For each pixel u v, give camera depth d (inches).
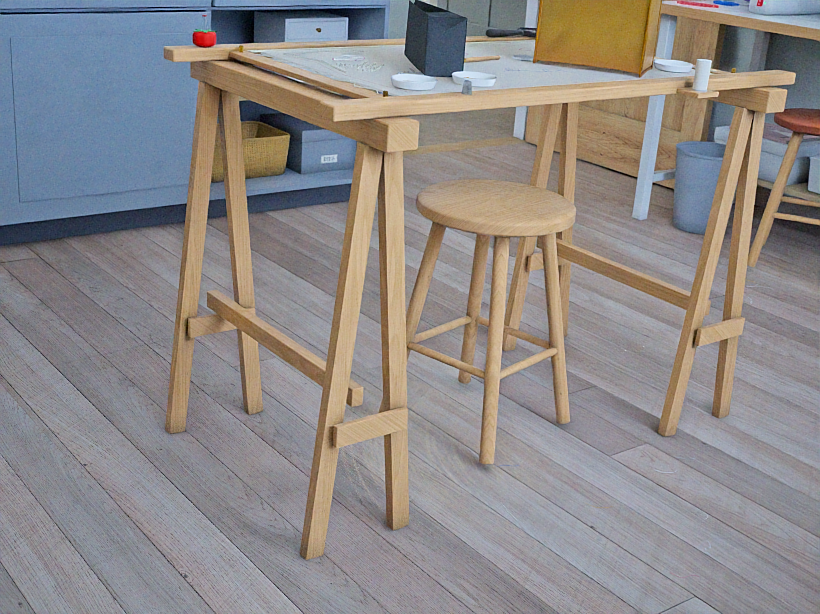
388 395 77.33
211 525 80.89
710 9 147.72
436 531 82.13
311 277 131.33
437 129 213.25
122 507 82.33
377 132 68.11
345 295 71.88
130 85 134.44
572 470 92.12
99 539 78.29
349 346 73.49
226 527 80.75
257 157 155.08
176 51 81.95
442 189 93.01
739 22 142.36
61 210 134.53
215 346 110.75
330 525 81.94
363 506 84.68
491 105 73.42
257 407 97.76
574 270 140.28
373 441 94.48
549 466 92.47
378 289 129.08
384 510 84.35
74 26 128.22
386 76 78.65
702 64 82.48
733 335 98.59
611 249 149.49
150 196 140.94
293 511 83.38
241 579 75.03
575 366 112.17
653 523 85.21
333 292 127.16
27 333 110.62
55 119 130.33
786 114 141.36
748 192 94.30
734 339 100.32
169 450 90.68
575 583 77.18
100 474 86.50
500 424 99.06
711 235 93.50
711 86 86.18
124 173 137.69
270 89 77.38
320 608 72.64
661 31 154.83
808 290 139.09
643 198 162.48
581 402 104.42
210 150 86.77
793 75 91.97
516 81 80.39
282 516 82.67
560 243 111.11
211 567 76.08
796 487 91.98
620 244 151.88
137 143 137.42
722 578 78.95
